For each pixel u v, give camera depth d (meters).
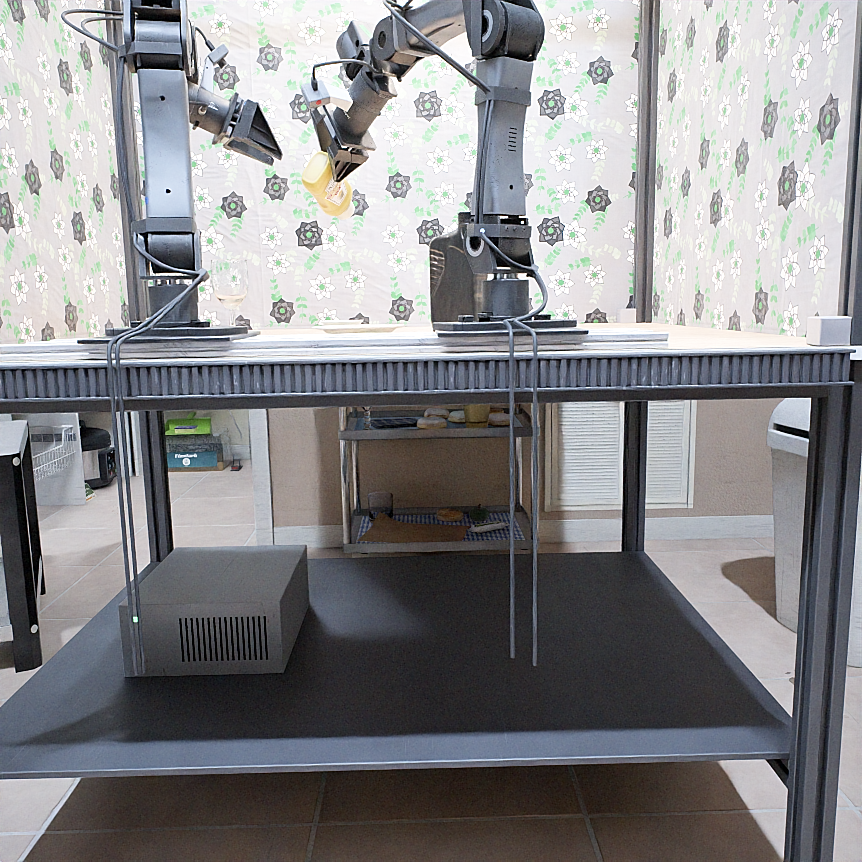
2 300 1.374
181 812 1.407
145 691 1.363
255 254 1.986
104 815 1.403
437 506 2.899
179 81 1.032
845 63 1.066
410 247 1.989
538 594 1.777
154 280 1.037
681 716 1.250
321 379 0.960
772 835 1.319
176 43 1.019
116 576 2.644
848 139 1.063
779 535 2.124
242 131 1.322
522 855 1.282
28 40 1.485
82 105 1.718
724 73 1.487
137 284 1.954
